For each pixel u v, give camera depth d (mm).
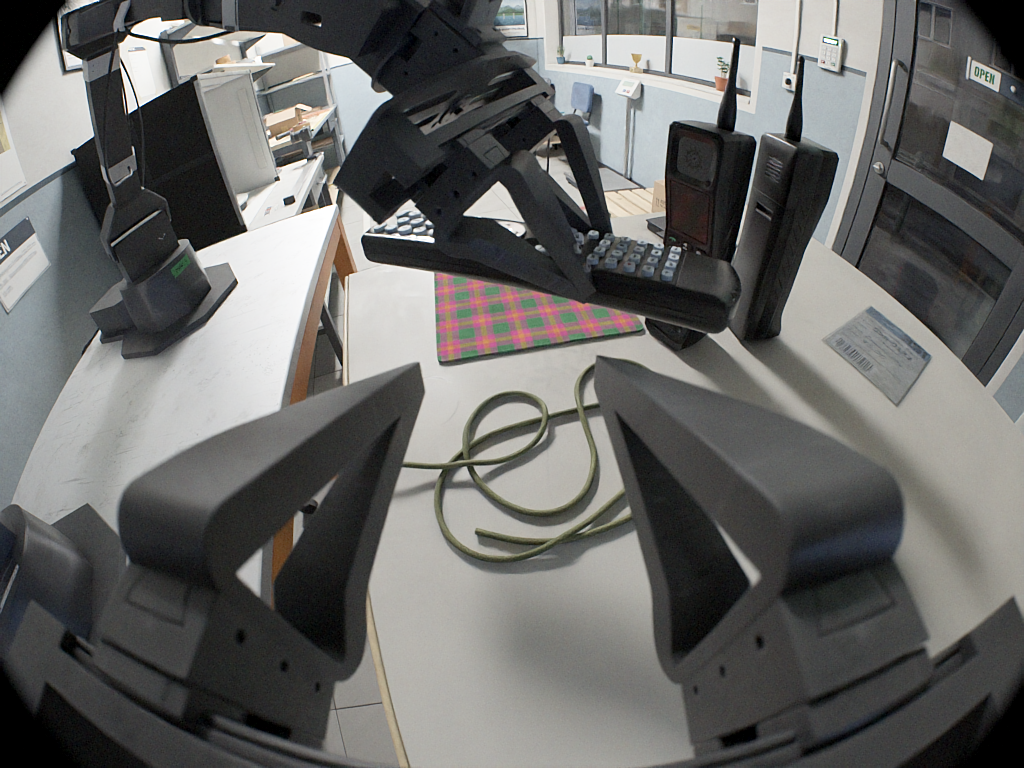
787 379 319
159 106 762
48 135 528
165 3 110
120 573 186
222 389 326
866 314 380
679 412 61
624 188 2859
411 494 269
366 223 2910
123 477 255
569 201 213
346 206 3276
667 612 63
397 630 204
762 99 1561
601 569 226
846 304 396
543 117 180
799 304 397
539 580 224
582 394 324
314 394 1641
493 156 136
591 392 324
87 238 837
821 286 423
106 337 419
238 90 1260
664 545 69
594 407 309
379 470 83
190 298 420
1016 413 730
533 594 218
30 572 113
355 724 779
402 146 109
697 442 52
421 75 141
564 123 178
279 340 370
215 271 498
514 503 261
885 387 299
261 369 341
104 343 424
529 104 176
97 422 306
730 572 64
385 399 85
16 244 486
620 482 266
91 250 865
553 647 195
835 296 408
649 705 166
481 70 136
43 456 269
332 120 2954
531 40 3594
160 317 393
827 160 220
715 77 1796
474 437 301
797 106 212
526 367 349
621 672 181
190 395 324
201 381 337
